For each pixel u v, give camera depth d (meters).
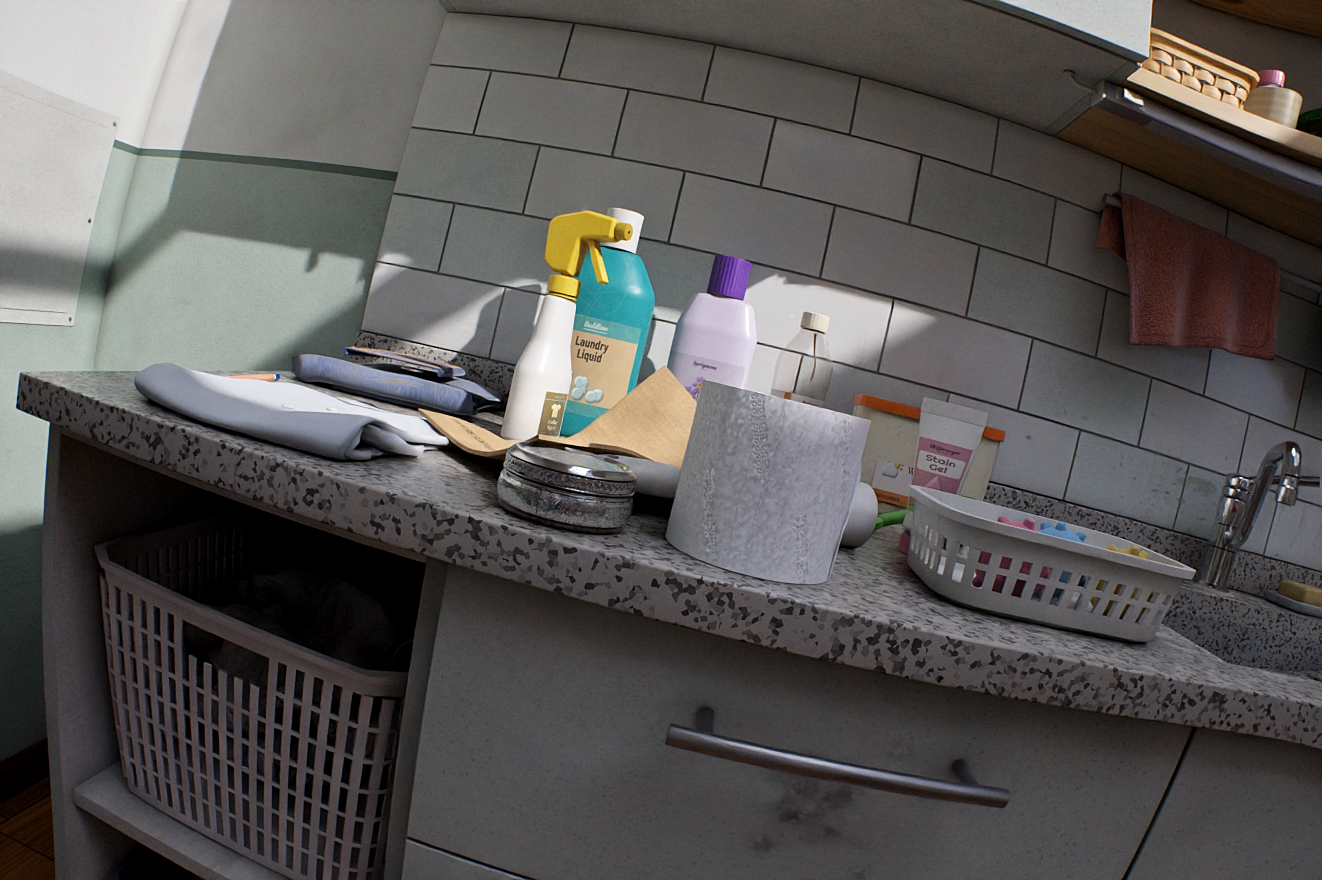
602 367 0.864
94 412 0.445
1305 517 0.880
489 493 0.483
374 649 0.679
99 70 0.922
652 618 0.407
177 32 1.055
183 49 1.056
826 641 0.396
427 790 0.454
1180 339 0.825
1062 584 0.439
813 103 0.936
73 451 0.516
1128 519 0.918
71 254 0.992
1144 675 0.374
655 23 0.919
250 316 1.068
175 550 0.669
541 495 0.428
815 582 0.440
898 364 0.950
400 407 0.792
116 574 0.527
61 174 0.917
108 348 1.111
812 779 0.423
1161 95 0.663
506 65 0.981
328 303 1.050
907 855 0.420
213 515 0.732
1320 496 0.874
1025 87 0.790
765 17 0.828
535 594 0.434
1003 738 0.407
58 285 0.981
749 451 0.423
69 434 0.496
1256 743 0.384
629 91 0.965
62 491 0.509
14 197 0.841
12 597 0.991
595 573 0.408
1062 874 0.408
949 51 0.772
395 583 0.981
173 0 1.016
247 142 1.050
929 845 0.417
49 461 0.501
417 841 0.462
